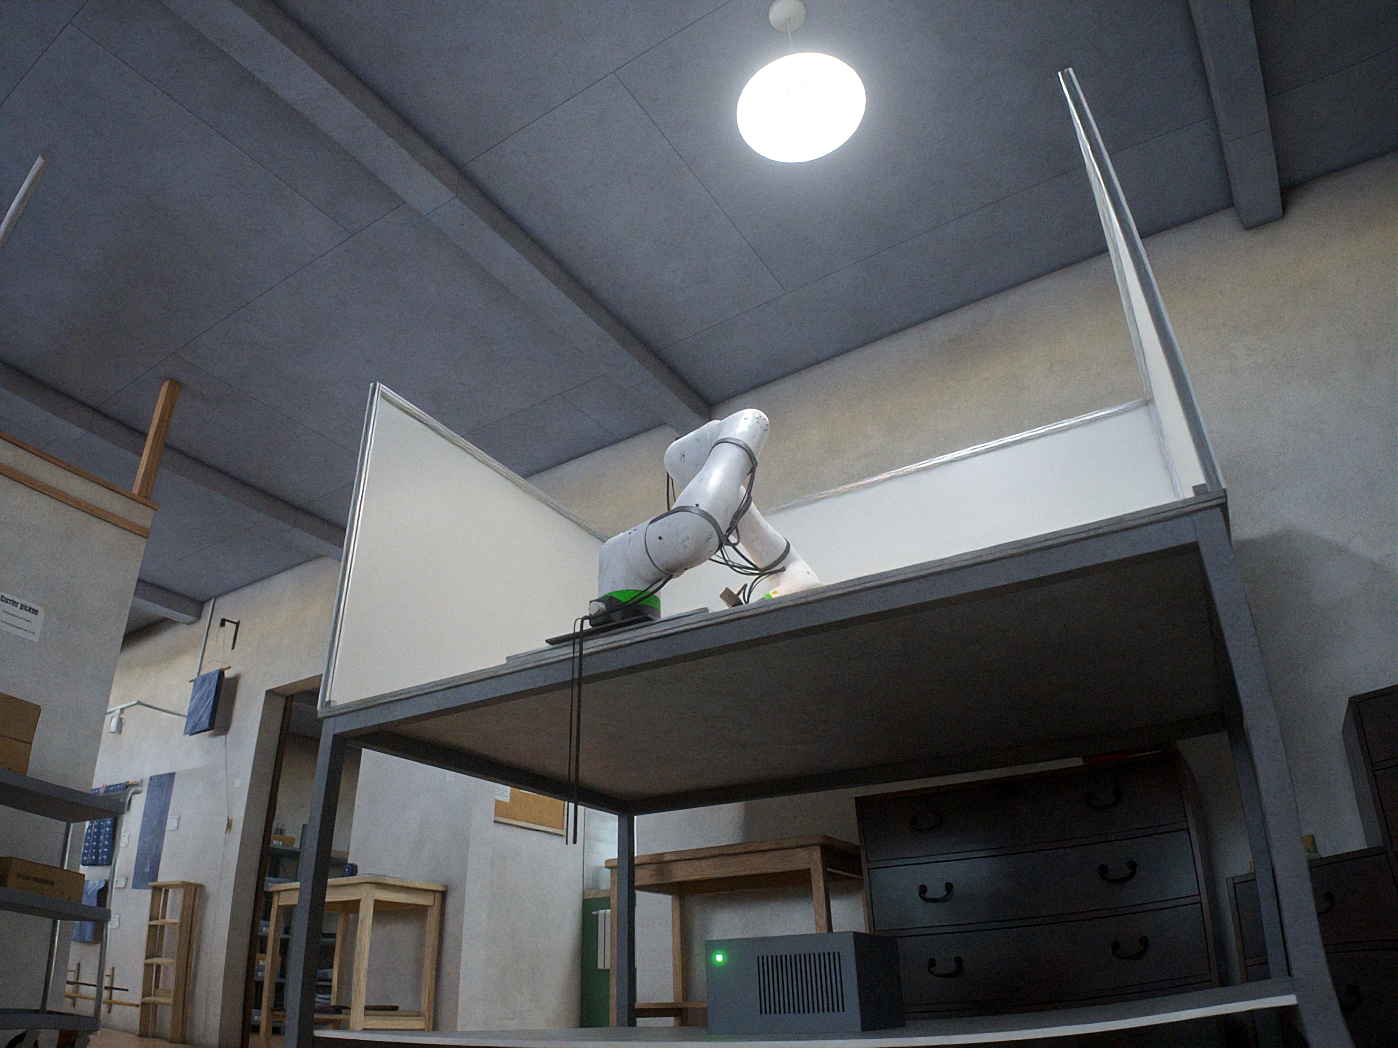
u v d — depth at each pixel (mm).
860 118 2522
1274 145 3061
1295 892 1057
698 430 2211
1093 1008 1916
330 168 3176
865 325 3964
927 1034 1344
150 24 2605
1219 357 3183
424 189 3105
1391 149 3029
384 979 4237
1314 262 3085
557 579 3130
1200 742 2773
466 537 2773
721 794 2898
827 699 2092
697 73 2881
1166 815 2350
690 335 3997
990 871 2546
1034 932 2421
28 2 2482
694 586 3335
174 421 4510
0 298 3640
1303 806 2525
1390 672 2507
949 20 2716
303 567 5947
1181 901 2246
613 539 1956
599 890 5413
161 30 2631
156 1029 5066
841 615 1547
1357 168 3092
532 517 3096
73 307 3736
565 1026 5047
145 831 5851
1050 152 3161
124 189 3196
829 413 4049
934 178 3265
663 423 4596
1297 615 2738
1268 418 3008
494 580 2836
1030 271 3690
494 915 4839
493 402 4416
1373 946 1947
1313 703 2617
